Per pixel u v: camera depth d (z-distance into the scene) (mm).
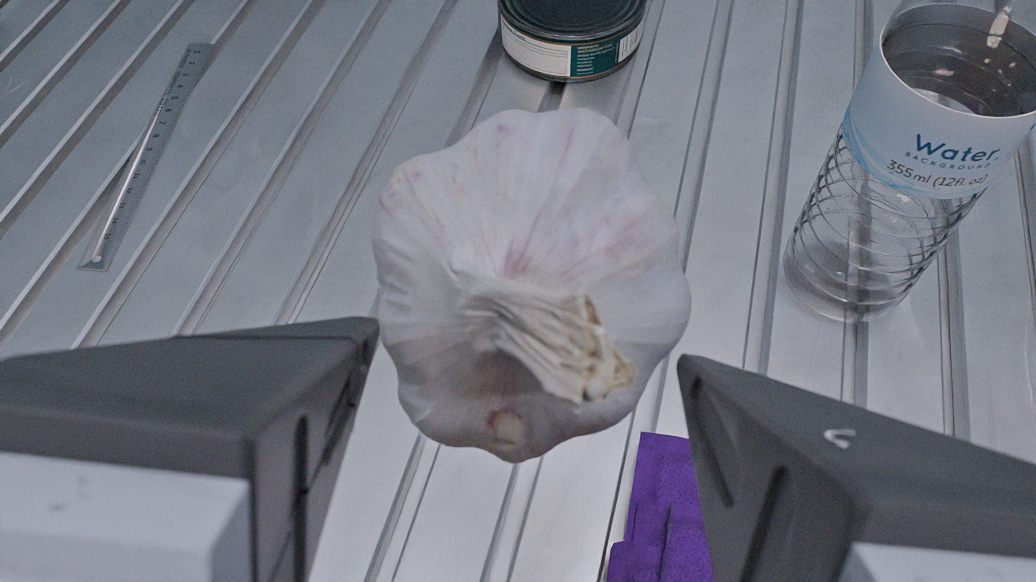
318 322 104
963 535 58
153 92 418
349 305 336
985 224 353
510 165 107
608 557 284
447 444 126
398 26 444
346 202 381
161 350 75
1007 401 302
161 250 356
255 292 341
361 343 99
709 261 344
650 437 294
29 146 397
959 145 226
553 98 424
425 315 109
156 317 335
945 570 56
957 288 335
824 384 309
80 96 418
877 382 309
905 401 304
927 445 74
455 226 105
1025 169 381
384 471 293
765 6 447
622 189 112
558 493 286
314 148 390
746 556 79
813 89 406
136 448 55
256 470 57
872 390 307
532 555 274
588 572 270
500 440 118
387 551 287
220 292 341
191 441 55
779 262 343
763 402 86
